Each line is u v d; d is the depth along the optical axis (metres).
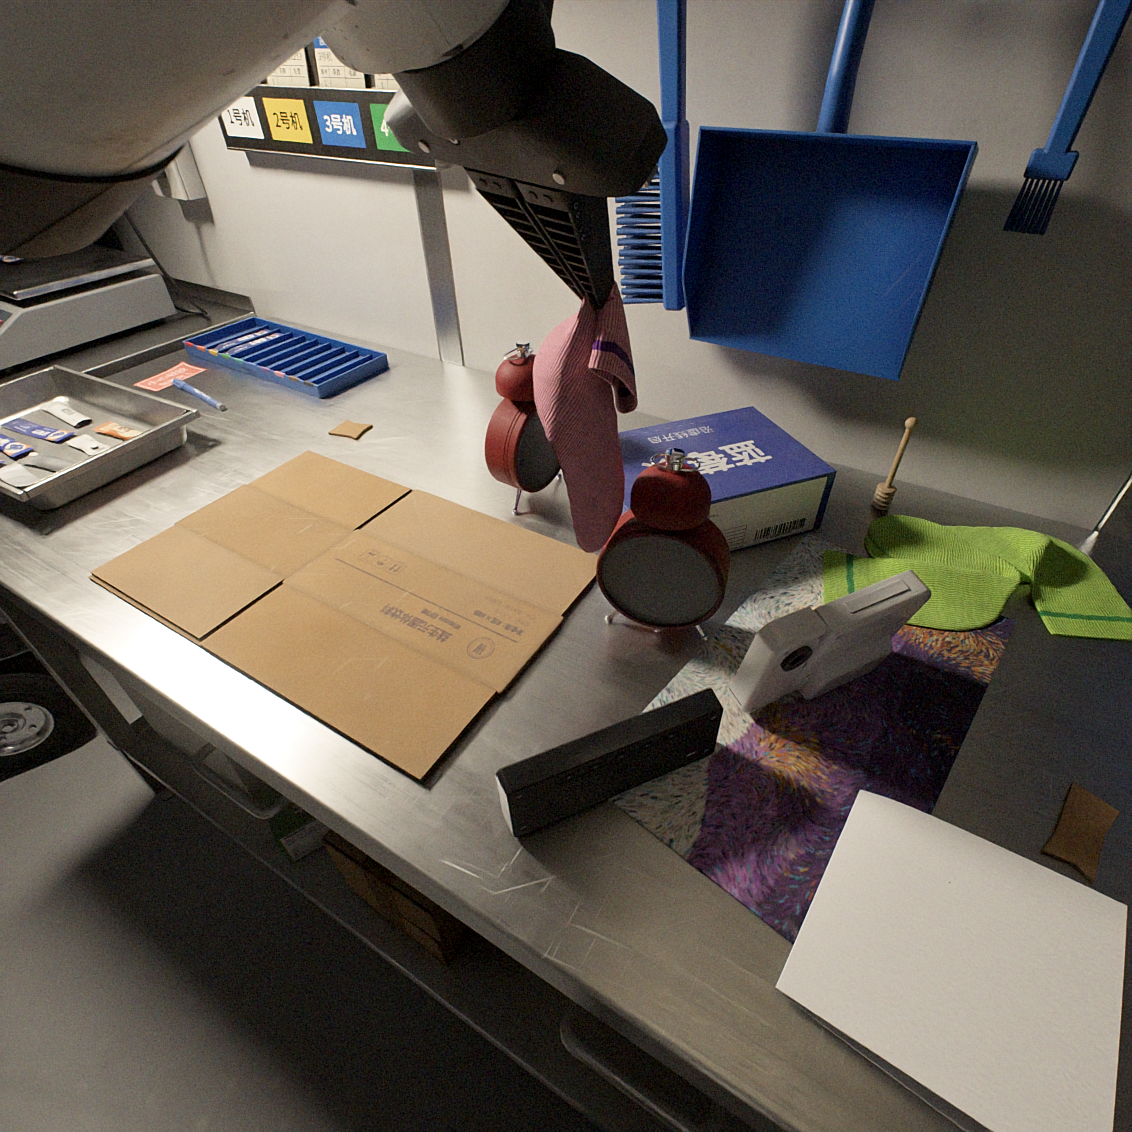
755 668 0.449
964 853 0.391
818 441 0.787
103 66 0.107
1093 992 0.327
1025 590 0.607
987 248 0.594
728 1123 0.759
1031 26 0.502
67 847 1.222
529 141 0.243
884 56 0.556
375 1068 0.958
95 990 1.039
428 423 0.875
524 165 0.260
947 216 0.561
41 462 0.779
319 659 0.536
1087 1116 0.292
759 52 0.600
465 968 0.886
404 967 0.888
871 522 0.687
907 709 0.499
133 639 0.565
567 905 0.391
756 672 0.449
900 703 0.503
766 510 0.632
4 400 0.878
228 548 0.653
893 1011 0.333
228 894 1.154
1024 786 0.450
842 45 0.497
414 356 1.057
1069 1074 0.304
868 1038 0.326
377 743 0.472
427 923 0.790
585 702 0.509
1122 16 0.429
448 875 0.405
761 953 0.370
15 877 1.179
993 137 0.549
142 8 0.102
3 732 1.289
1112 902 0.361
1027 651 0.548
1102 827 0.423
